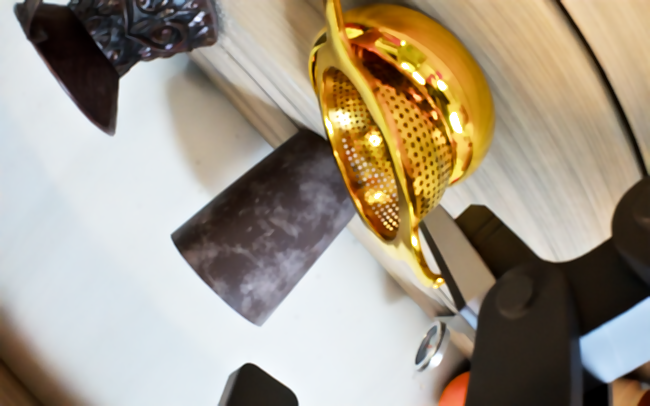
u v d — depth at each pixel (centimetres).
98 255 29.3
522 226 13.0
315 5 12.6
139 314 30.1
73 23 14.5
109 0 15.3
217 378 31.8
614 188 7.8
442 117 8.8
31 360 25.9
